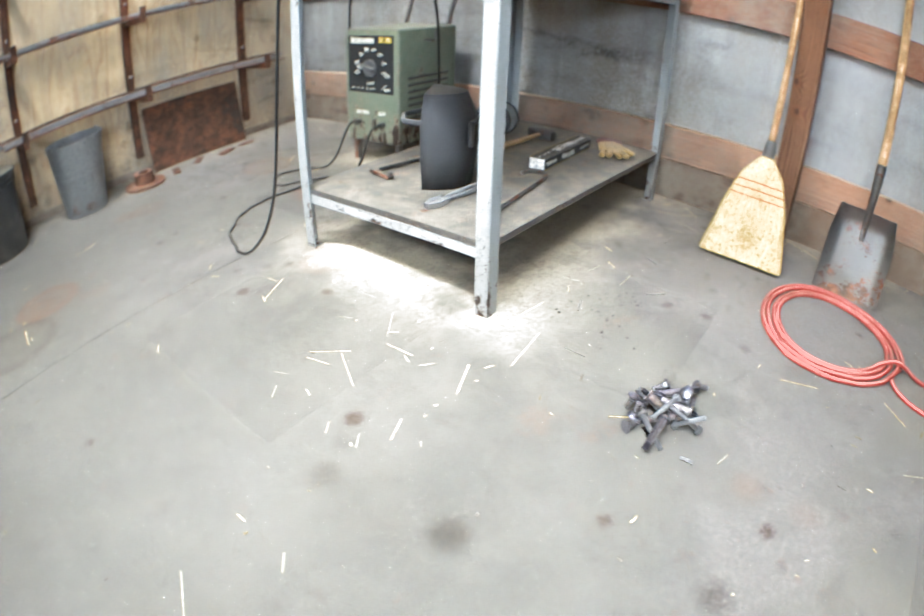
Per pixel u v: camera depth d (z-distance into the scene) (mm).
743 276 1673
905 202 1630
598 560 860
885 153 1401
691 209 2101
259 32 2576
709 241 1761
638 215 1998
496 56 1012
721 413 1155
